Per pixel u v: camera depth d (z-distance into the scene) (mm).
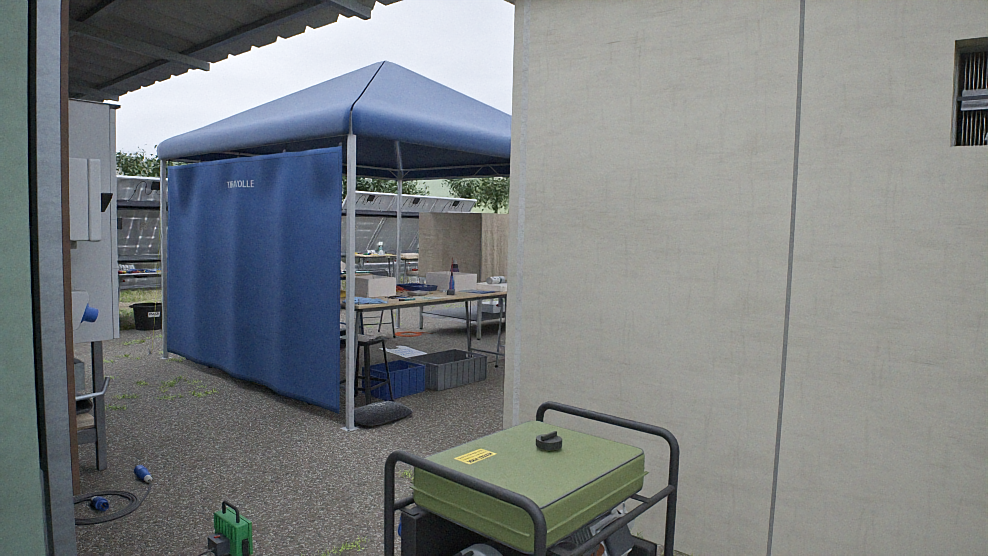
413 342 7250
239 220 4948
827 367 2238
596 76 2803
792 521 2336
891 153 2076
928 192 2012
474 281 5445
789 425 2332
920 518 2059
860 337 2164
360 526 2794
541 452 1774
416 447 3827
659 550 2644
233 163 4982
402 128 4238
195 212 5460
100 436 3276
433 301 4721
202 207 5378
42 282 1665
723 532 2513
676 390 2623
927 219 2017
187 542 2584
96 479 3165
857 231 2156
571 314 2947
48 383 1691
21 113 1441
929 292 2023
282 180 4525
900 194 2065
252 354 4926
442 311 8221
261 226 4808
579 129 2873
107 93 4162
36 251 1664
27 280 1477
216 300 5316
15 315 1462
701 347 2545
